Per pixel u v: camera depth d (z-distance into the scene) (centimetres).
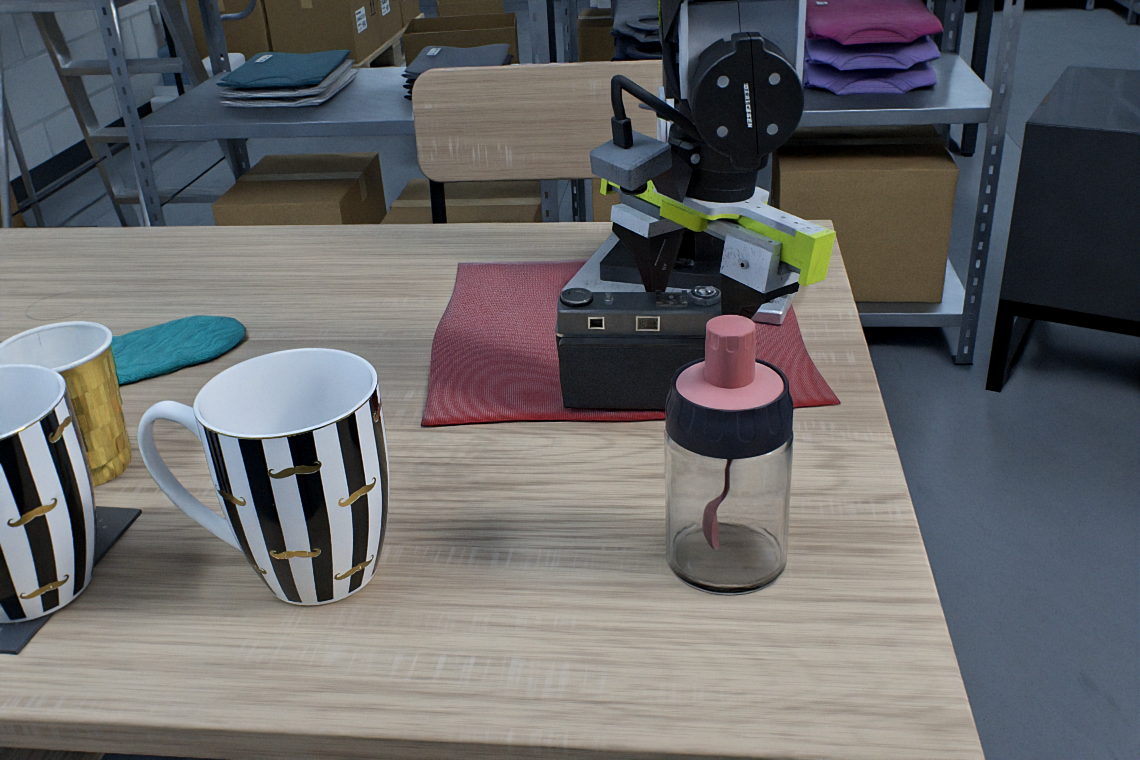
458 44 384.0
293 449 54.0
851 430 74.2
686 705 52.9
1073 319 207.3
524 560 63.6
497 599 60.6
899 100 214.1
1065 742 141.8
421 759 52.8
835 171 221.8
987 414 214.4
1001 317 214.4
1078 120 195.5
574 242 107.7
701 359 59.5
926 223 224.6
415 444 75.6
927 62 226.6
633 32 219.8
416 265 104.6
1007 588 168.9
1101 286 201.9
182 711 54.3
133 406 82.7
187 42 269.7
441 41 383.3
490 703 53.7
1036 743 141.9
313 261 107.0
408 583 62.3
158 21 454.1
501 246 107.8
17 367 61.5
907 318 229.6
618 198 231.9
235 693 55.2
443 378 83.3
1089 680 151.1
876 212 224.8
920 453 203.4
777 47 61.3
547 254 105.3
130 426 80.0
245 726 53.3
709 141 60.8
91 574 63.3
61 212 355.3
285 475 54.7
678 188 67.0
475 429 77.0
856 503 66.8
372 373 58.8
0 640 59.3
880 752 49.7
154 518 69.4
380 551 62.0
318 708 54.0
